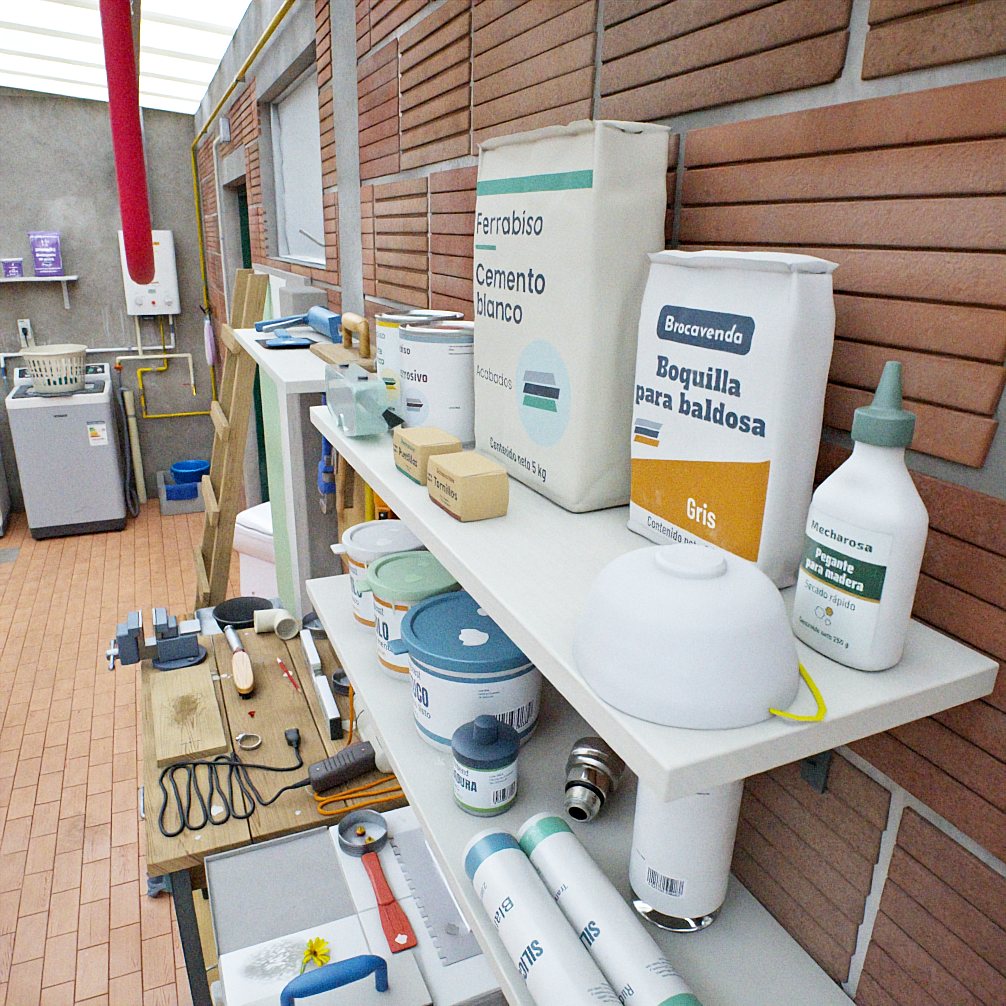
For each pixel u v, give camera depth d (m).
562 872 0.610
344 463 1.687
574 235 0.582
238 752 1.543
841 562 0.407
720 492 0.504
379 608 0.935
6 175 4.680
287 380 1.189
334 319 1.536
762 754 0.360
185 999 1.941
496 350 0.715
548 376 0.637
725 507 0.502
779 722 0.369
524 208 0.641
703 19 0.580
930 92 0.422
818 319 0.447
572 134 0.579
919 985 0.502
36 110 4.640
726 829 0.579
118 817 2.556
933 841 0.479
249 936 1.144
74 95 4.594
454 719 0.799
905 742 0.492
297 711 1.682
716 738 0.357
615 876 0.666
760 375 0.462
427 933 1.148
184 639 1.829
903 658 0.428
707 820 0.568
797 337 0.445
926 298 0.443
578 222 0.576
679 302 0.521
